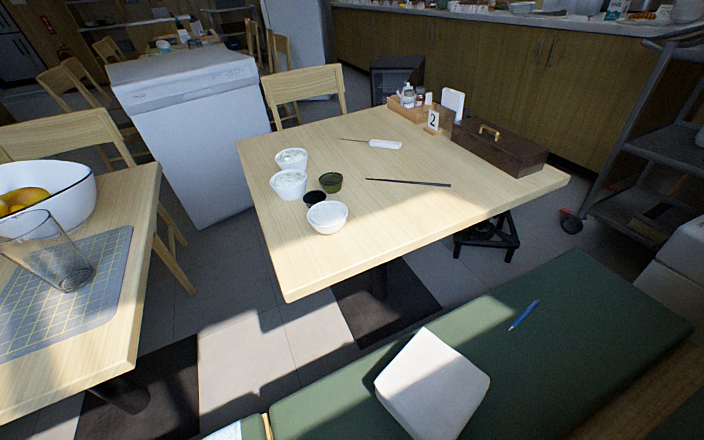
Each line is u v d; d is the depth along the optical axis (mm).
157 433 985
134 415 1032
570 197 1794
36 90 5184
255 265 1558
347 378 666
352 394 640
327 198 742
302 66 3315
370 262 580
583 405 593
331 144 979
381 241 609
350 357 1145
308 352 1173
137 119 1313
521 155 714
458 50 2464
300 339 1218
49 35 4428
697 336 781
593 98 1676
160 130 1386
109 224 727
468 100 2548
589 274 832
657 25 1358
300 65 3311
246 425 610
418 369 609
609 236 1526
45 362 459
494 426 577
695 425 334
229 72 1424
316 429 596
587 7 1711
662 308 738
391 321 1234
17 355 469
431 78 2895
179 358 1180
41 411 1079
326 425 600
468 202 686
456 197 704
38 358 465
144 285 592
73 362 456
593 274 831
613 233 1540
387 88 2694
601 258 1421
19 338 493
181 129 1437
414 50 2990
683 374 674
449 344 709
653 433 458
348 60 4518
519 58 1999
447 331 734
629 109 1542
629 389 660
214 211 1741
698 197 1706
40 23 4325
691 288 761
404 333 1204
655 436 428
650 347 668
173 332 1288
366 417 605
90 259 630
